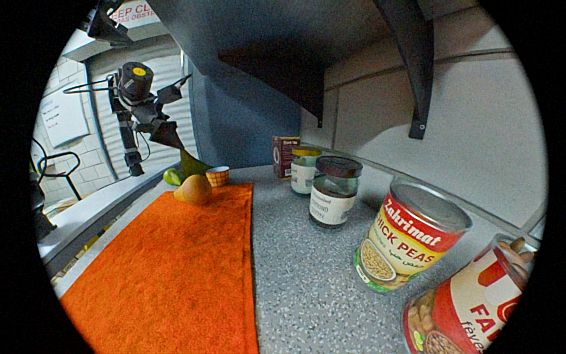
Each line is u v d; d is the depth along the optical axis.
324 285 0.095
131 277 0.054
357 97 0.210
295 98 0.296
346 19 0.089
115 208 0.156
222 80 0.295
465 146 0.062
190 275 0.086
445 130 0.081
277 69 0.242
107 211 0.130
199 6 0.052
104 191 0.181
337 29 0.114
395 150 0.163
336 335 0.050
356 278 0.097
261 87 0.356
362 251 0.102
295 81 0.273
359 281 0.093
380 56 0.127
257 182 0.328
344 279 0.098
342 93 0.245
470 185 0.060
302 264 0.120
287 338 0.051
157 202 0.196
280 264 0.120
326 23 0.105
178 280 0.077
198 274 0.090
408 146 0.139
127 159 0.267
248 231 0.161
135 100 0.111
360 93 0.199
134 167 0.310
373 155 0.210
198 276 0.088
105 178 0.602
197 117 0.315
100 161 0.518
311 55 0.206
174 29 0.070
